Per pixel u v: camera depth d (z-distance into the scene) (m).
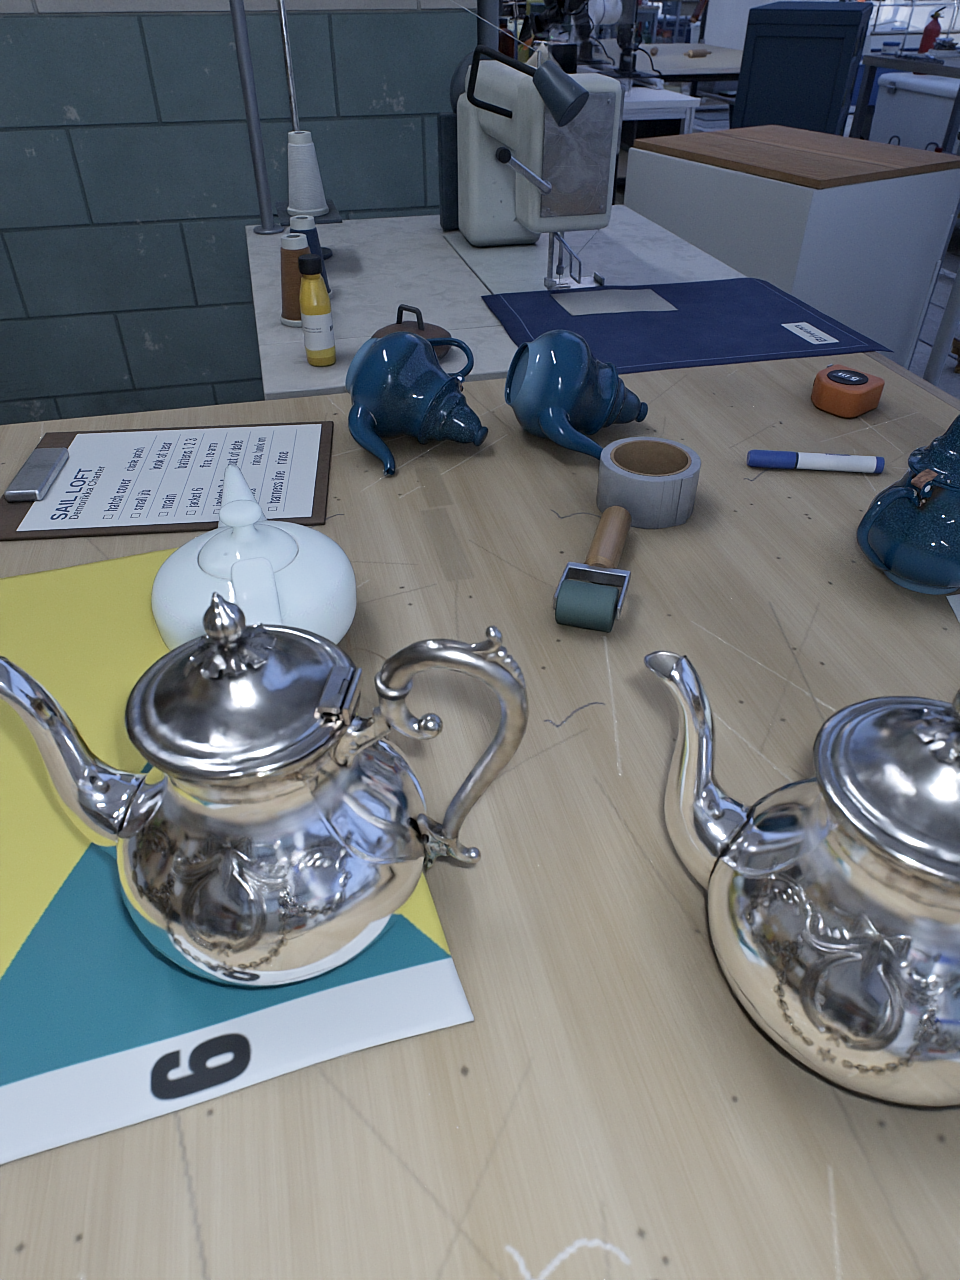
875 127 6.282
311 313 1.081
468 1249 0.351
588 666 0.643
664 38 12.997
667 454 0.833
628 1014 0.430
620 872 0.497
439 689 0.623
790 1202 0.364
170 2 2.027
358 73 2.199
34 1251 0.351
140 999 0.435
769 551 0.770
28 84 2.057
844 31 3.728
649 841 0.515
